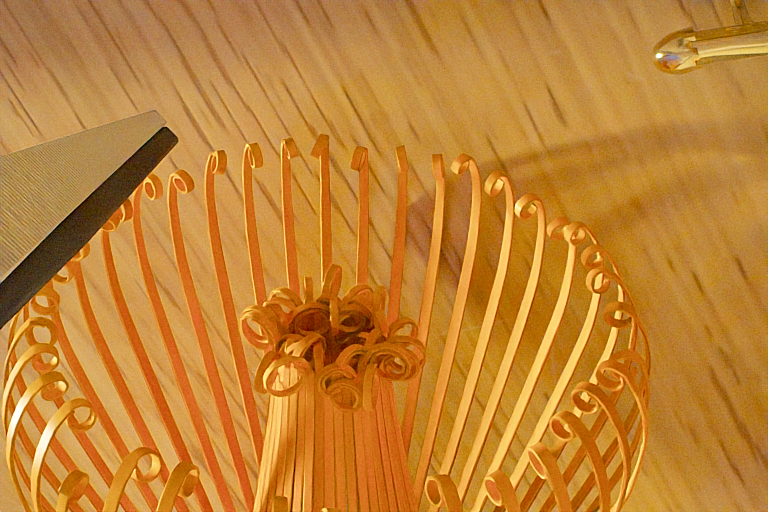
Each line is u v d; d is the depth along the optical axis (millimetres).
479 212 112
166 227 127
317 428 89
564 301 107
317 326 96
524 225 114
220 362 135
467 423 130
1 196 51
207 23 112
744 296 112
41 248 57
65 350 100
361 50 109
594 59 104
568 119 107
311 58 111
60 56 119
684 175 107
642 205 110
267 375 84
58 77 120
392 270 120
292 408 89
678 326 116
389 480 96
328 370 85
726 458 123
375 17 107
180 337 135
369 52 109
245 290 128
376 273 122
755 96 101
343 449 91
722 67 101
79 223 58
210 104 117
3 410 80
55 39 118
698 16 99
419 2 105
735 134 104
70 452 151
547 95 107
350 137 115
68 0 115
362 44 109
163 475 115
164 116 119
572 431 73
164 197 125
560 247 115
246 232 116
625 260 113
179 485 67
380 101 112
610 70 104
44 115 123
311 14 109
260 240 124
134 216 105
